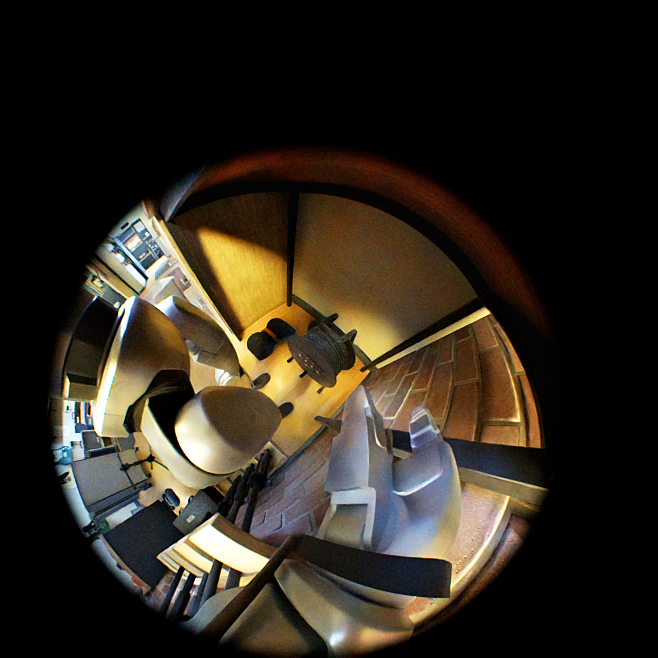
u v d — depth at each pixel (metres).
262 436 0.127
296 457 0.672
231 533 0.079
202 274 0.192
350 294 0.473
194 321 0.124
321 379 0.644
